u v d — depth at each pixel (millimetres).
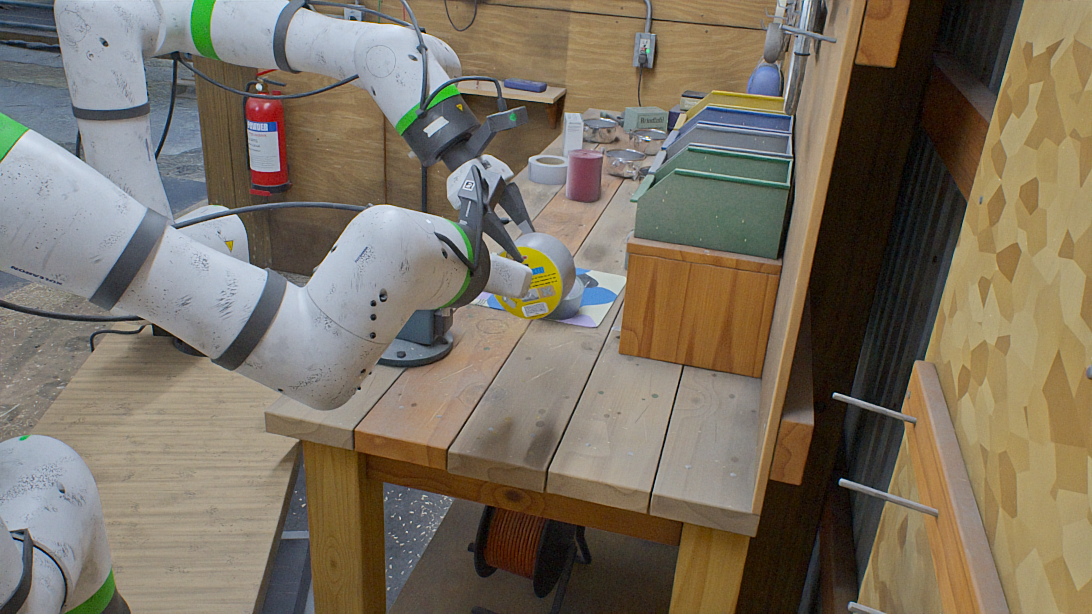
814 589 1794
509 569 1766
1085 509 464
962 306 781
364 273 834
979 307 727
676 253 1364
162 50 1330
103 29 1208
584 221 2052
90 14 1194
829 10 1221
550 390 1340
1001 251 691
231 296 821
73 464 907
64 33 1208
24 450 889
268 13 1331
